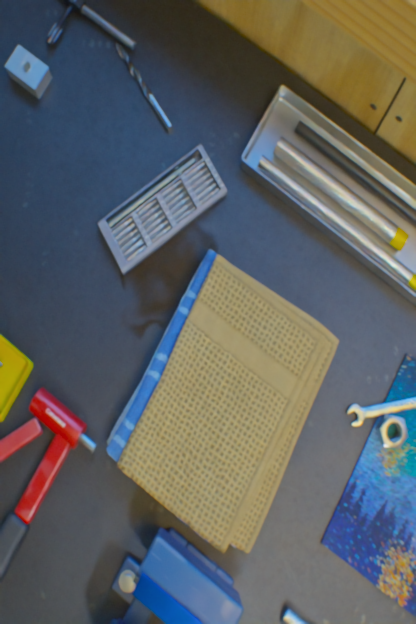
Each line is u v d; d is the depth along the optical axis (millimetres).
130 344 692
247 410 641
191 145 730
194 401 642
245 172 726
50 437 674
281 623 646
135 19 756
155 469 630
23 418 677
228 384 645
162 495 627
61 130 731
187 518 625
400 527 659
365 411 675
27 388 682
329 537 657
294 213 718
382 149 733
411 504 663
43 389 662
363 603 650
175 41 752
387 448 672
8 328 693
